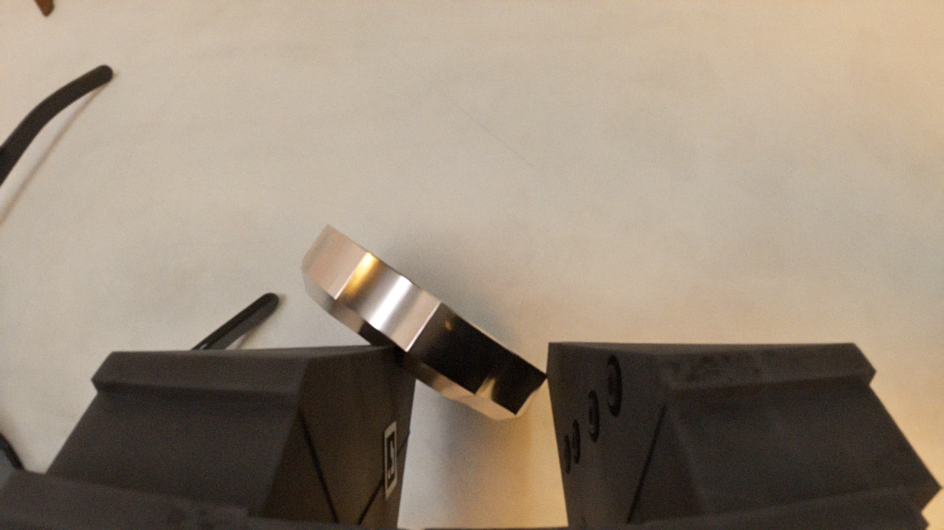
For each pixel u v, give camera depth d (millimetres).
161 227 200
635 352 60
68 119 224
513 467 162
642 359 58
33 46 244
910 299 151
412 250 182
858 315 153
